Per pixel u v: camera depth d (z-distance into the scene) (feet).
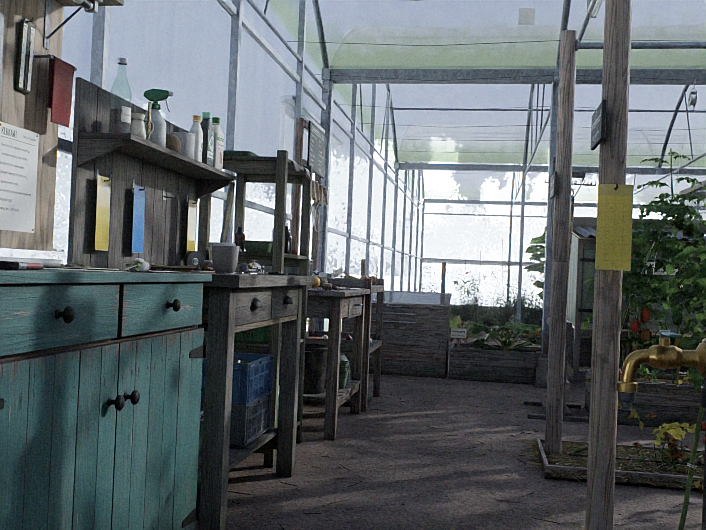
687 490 7.952
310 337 19.715
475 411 18.351
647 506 11.070
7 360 4.909
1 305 4.722
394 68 24.269
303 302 14.195
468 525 9.863
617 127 8.053
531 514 10.460
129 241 10.181
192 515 8.020
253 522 9.658
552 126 23.047
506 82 23.476
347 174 91.567
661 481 12.056
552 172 23.022
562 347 13.287
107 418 6.118
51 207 8.445
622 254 7.899
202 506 8.630
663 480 12.081
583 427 16.913
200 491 8.640
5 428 4.802
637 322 12.940
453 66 24.110
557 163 13.392
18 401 4.926
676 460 12.204
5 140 7.591
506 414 18.114
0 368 4.728
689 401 17.179
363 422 16.419
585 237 24.209
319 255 23.999
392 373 24.339
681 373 27.165
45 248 8.361
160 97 9.942
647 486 12.116
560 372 13.277
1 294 4.718
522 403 19.766
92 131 9.116
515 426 16.681
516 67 23.747
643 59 22.456
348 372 16.185
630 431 16.675
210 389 8.642
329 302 14.590
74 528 5.677
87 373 5.776
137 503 6.726
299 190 18.049
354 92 29.077
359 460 13.085
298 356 11.988
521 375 23.548
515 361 23.585
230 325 8.687
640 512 10.767
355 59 23.764
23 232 7.951
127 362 6.427
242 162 12.573
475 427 16.396
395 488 11.449
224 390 8.616
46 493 5.294
